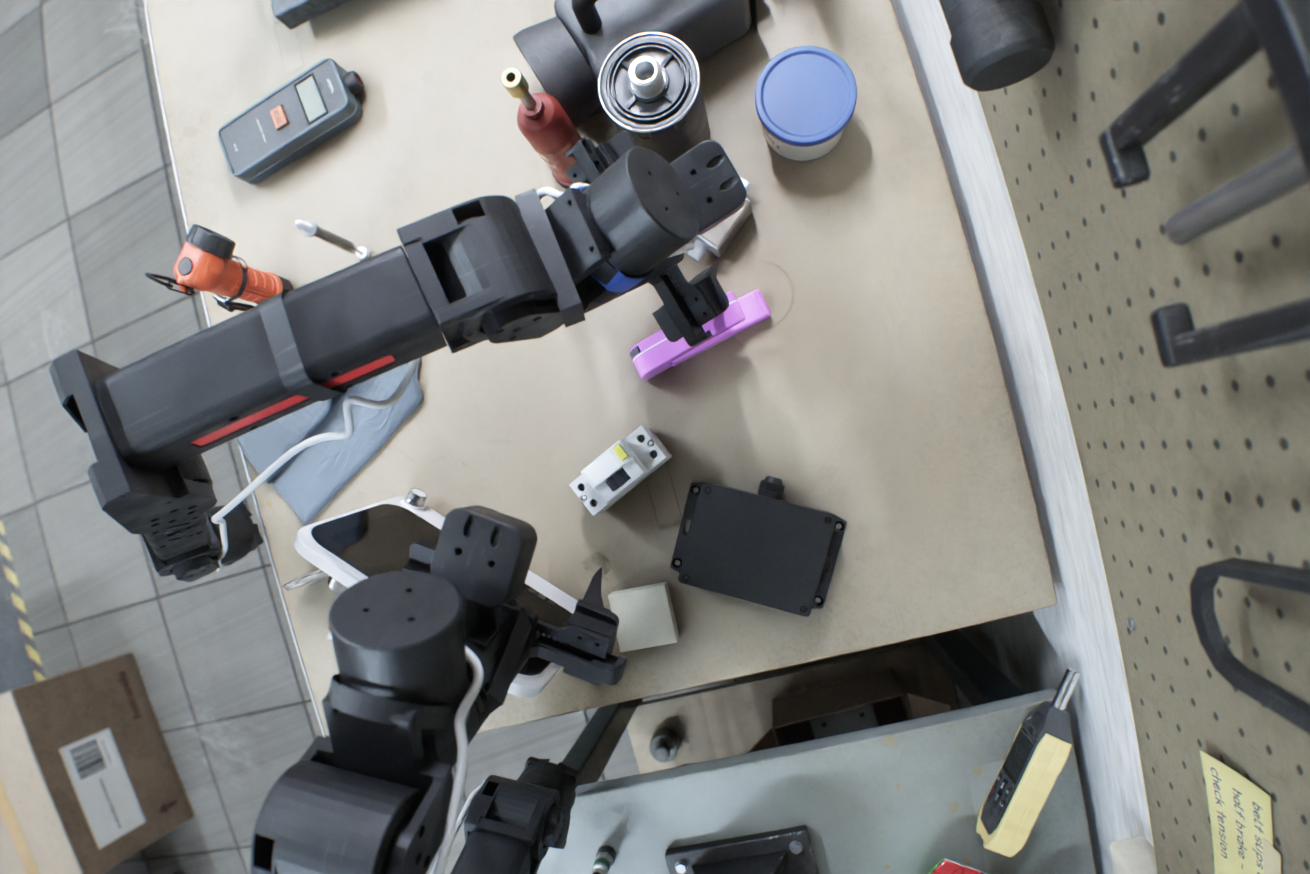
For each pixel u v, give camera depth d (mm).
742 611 703
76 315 1782
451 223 400
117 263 1746
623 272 461
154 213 1714
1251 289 266
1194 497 352
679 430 698
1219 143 257
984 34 336
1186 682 405
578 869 801
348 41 721
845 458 674
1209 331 243
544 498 727
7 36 1766
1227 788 370
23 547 1880
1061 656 718
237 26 742
